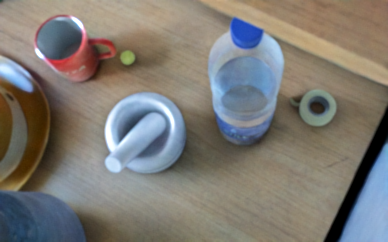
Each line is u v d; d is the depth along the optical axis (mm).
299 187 736
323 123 751
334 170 739
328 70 788
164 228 734
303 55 799
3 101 759
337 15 314
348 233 675
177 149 692
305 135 759
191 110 787
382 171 659
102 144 782
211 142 768
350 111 765
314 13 315
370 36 307
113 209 749
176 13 842
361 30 309
